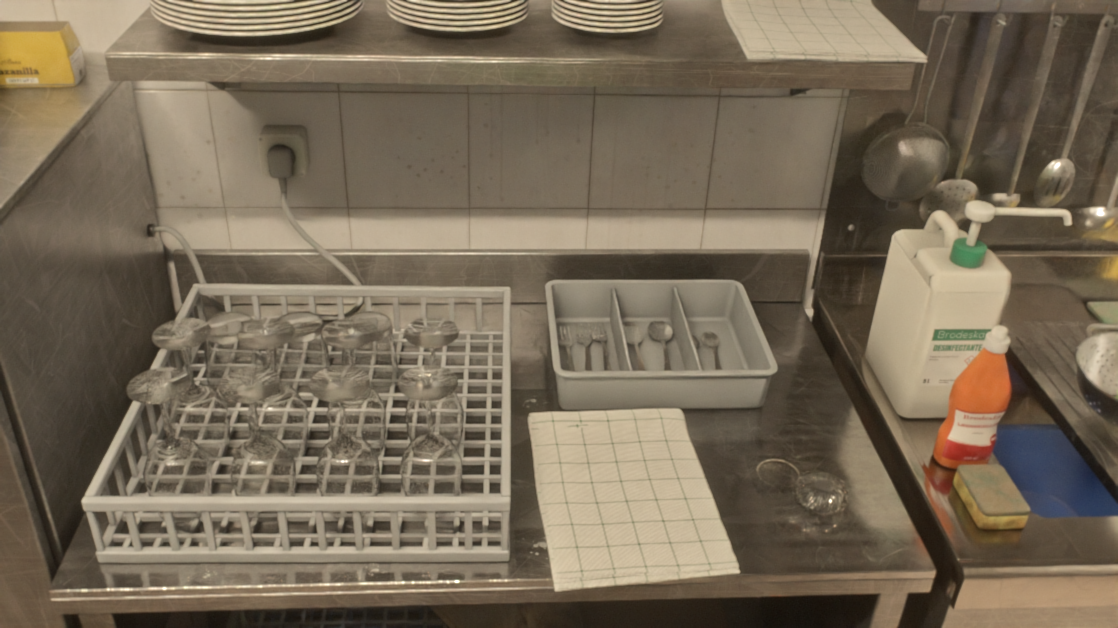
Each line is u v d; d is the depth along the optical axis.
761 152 1.688
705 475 1.412
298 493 1.354
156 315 1.635
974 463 1.442
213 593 1.217
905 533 1.329
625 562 1.258
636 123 1.646
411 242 1.735
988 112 1.674
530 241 1.748
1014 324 1.778
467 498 1.212
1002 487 1.372
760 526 1.331
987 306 1.440
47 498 1.223
